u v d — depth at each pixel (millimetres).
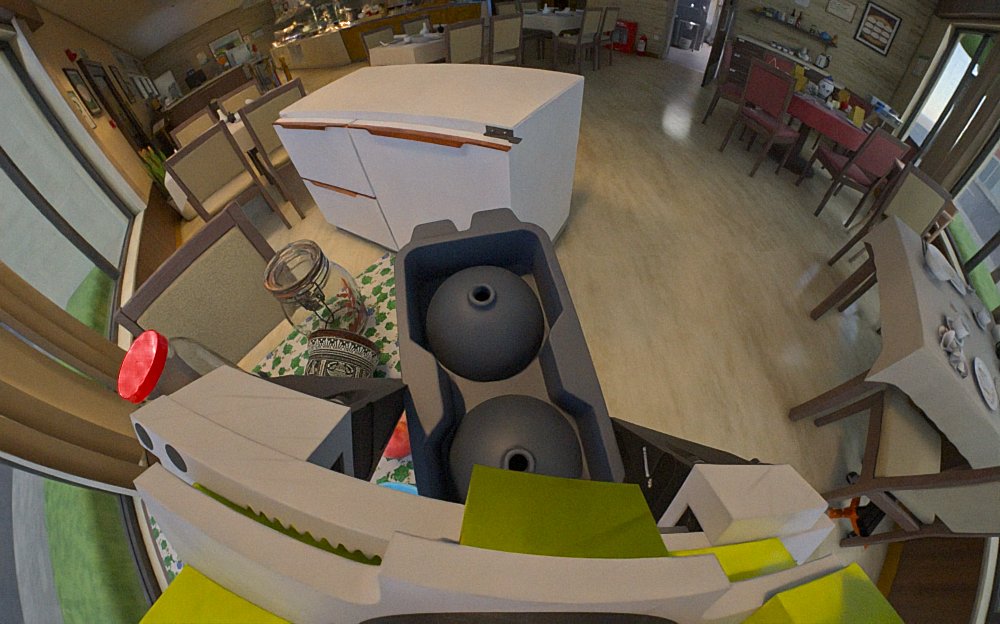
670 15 3448
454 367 146
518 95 885
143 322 466
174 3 2124
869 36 1504
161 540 308
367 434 82
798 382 1129
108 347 600
